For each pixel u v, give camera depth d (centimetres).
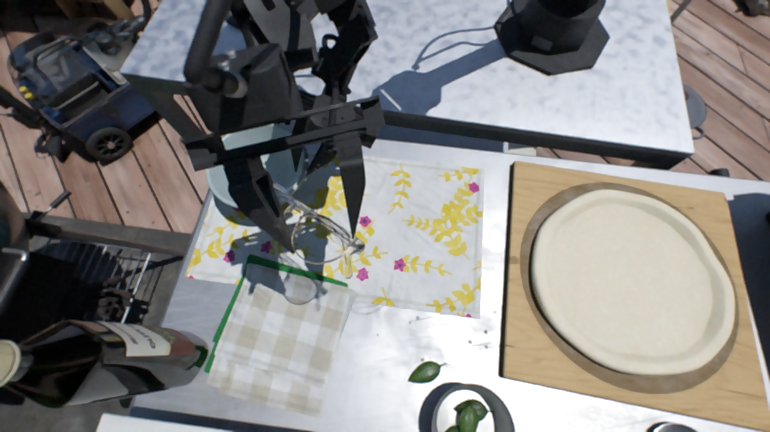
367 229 54.0
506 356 45.8
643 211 52.8
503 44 66.9
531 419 44.2
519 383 45.8
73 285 120.4
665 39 67.6
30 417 121.4
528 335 46.8
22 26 195.5
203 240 53.8
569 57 64.9
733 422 42.7
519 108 61.7
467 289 50.4
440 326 48.6
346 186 27.4
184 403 45.3
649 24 69.1
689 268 49.5
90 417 121.2
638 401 43.6
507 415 41.2
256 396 45.1
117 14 184.3
